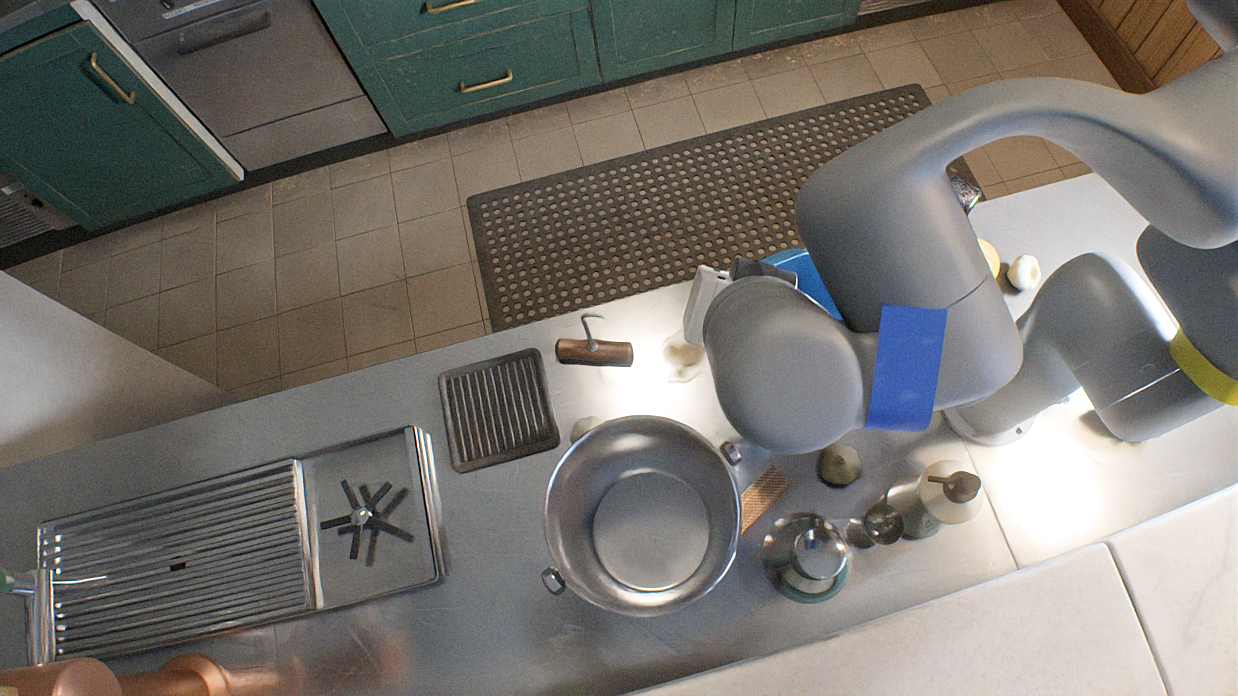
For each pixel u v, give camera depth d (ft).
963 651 1.825
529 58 6.315
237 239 6.870
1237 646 1.747
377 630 2.561
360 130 6.726
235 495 2.791
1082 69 7.033
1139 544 1.892
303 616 2.558
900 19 7.389
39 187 5.864
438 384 2.921
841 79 7.146
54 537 2.749
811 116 6.948
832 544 1.892
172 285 6.712
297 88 6.025
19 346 3.779
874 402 1.048
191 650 2.560
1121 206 3.065
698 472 2.432
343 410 2.925
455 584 2.614
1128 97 0.929
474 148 7.103
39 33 4.607
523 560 2.634
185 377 5.409
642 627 2.511
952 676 1.802
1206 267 1.540
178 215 7.056
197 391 5.545
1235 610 1.788
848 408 1.049
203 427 2.935
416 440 2.765
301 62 5.783
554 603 2.564
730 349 1.069
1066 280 1.901
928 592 2.487
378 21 5.494
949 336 1.008
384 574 2.631
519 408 2.870
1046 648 1.807
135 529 2.756
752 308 1.147
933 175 0.985
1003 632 1.835
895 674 1.817
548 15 5.904
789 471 2.700
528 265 6.484
